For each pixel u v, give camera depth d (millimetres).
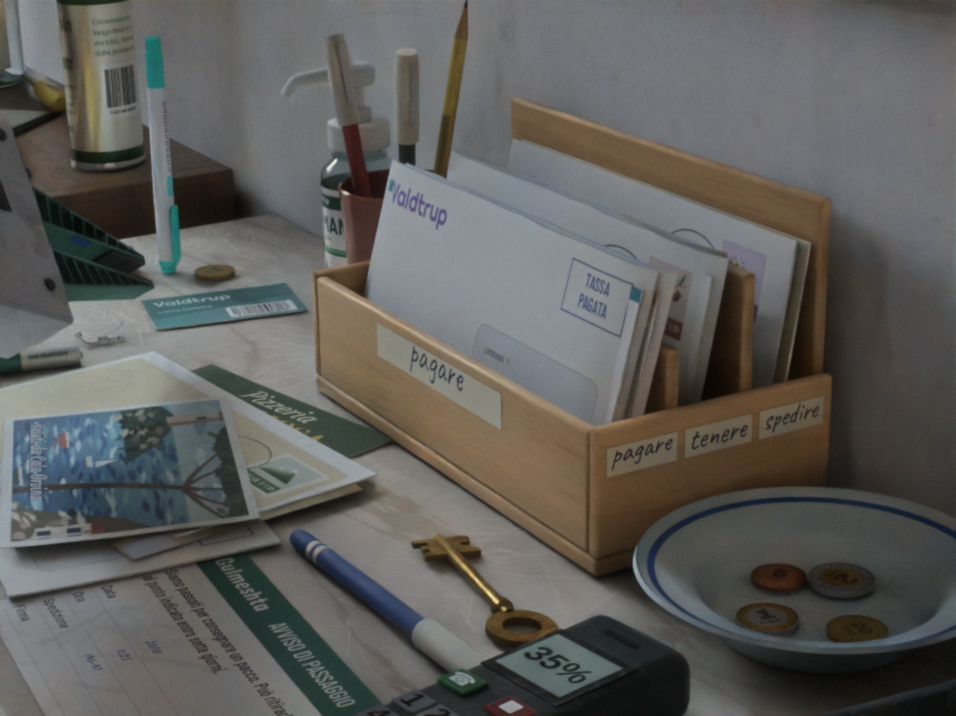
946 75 709
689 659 686
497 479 800
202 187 1292
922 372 752
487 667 631
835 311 792
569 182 906
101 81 1278
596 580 747
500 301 825
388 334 865
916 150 731
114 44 1274
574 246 783
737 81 819
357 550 777
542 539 776
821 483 792
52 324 862
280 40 1221
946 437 747
